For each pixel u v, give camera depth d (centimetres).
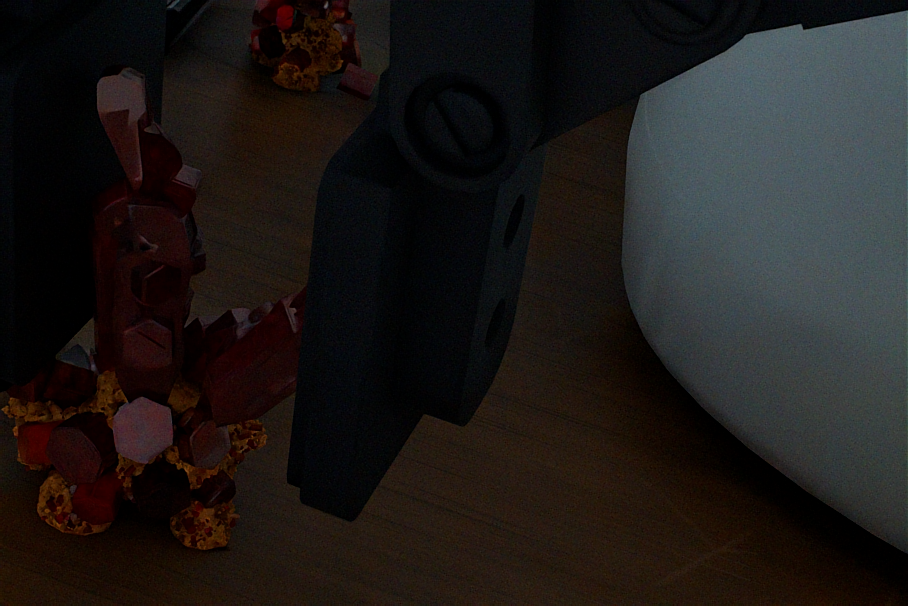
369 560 21.0
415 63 14.9
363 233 15.7
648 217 26.7
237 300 26.7
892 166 22.1
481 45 14.6
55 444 19.3
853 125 22.5
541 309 29.6
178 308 18.8
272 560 20.4
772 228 23.6
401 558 21.2
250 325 19.5
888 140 22.1
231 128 33.8
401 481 22.9
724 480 25.5
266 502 21.5
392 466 23.2
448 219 16.3
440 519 22.3
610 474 24.7
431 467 23.5
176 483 19.6
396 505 22.3
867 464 23.0
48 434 19.7
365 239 15.7
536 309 29.5
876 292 22.3
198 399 19.9
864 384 22.7
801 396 23.6
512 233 17.3
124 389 19.2
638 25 14.7
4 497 20.1
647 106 27.7
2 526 19.6
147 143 17.8
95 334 19.5
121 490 19.7
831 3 14.2
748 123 24.2
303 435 17.3
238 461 20.7
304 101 36.6
